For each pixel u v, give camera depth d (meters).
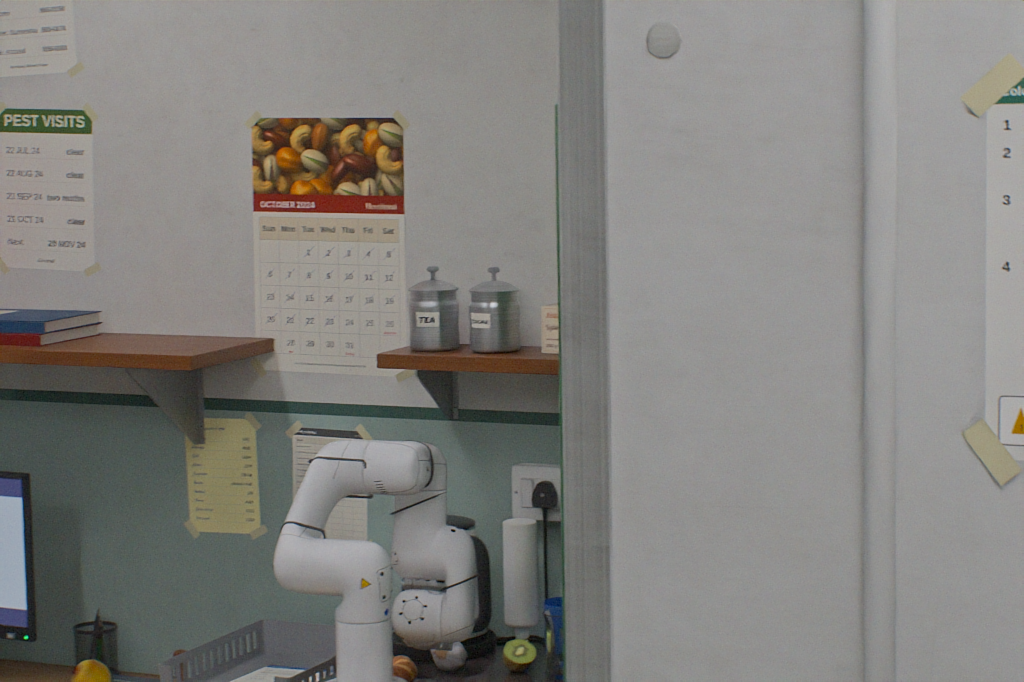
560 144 1.472
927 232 1.270
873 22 1.247
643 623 1.365
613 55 1.333
